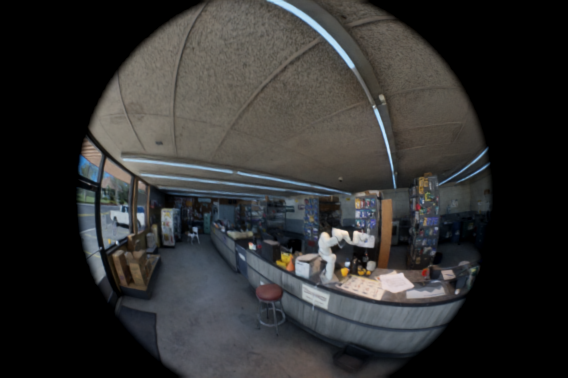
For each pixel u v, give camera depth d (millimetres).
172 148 1274
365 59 314
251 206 7288
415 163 1623
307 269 1361
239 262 3013
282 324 1339
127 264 882
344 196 6986
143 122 583
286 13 137
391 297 634
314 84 634
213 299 1735
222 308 1542
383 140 1193
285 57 432
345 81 562
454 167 1081
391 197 4932
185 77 407
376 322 591
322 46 335
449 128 404
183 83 447
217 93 649
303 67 503
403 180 3069
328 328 949
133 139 709
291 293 1484
